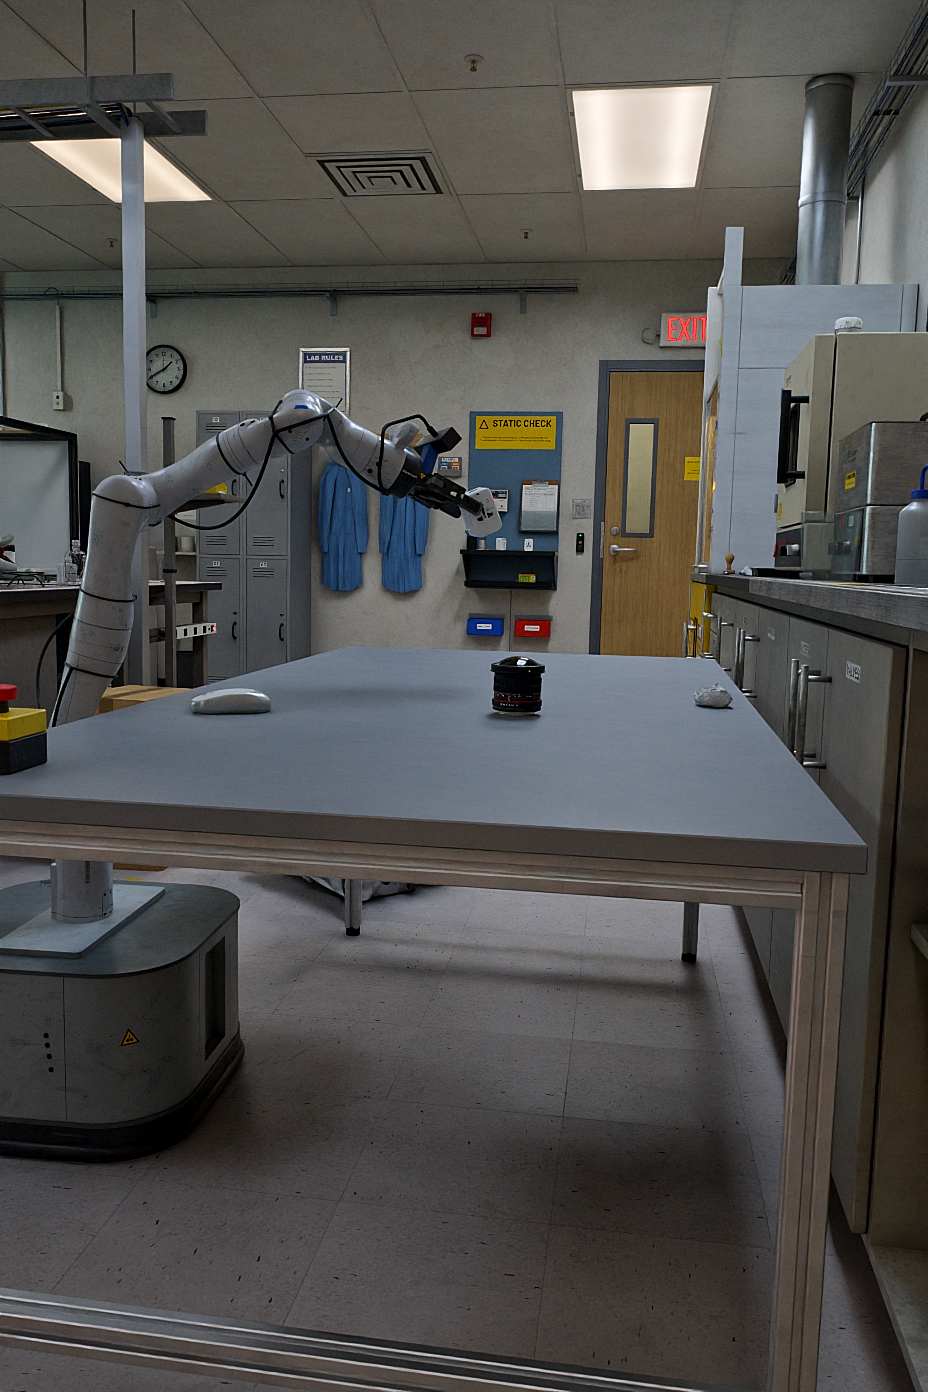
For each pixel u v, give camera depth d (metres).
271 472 6.589
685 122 4.517
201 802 0.930
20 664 3.337
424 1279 1.411
